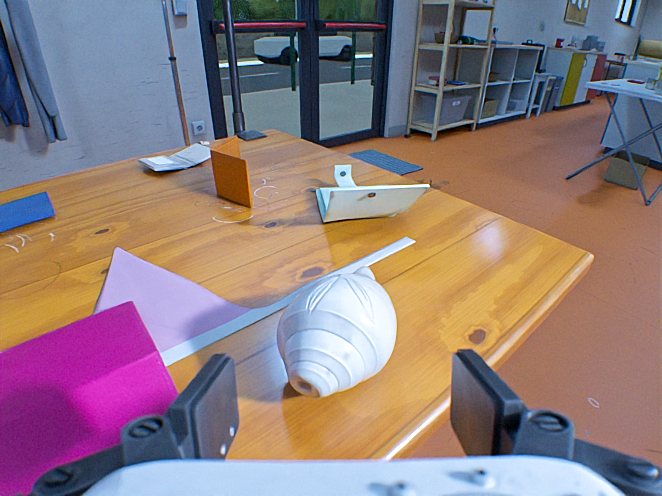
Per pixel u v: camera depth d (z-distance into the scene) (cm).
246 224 43.6
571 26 508.2
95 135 196.4
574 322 134.6
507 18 394.1
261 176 57.2
